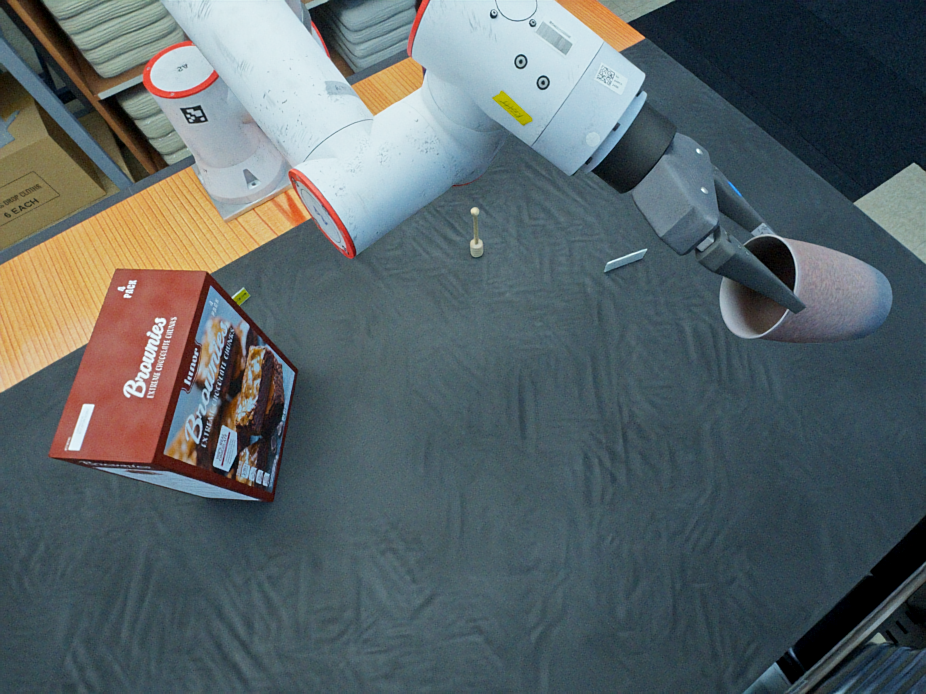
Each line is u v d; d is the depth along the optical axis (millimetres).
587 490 698
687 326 790
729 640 623
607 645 625
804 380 752
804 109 1996
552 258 844
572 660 620
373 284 833
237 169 838
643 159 333
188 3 360
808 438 718
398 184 384
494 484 705
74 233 890
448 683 613
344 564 669
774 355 768
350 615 645
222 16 357
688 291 814
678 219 316
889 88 2035
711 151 926
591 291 818
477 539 677
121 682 620
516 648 626
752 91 2039
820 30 2177
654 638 627
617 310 804
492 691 609
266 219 890
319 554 674
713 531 674
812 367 759
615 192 894
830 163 1888
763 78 2067
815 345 773
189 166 946
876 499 683
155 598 657
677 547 667
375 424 742
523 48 303
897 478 693
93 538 688
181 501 705
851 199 1821
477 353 781
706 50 2138
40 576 669
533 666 618
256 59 361
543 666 618
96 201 1678
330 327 804
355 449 728
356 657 626
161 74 719
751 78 2068
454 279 833
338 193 365
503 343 787
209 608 651
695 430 727
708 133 943
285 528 688
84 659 630
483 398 753
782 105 2006
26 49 2268
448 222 877
